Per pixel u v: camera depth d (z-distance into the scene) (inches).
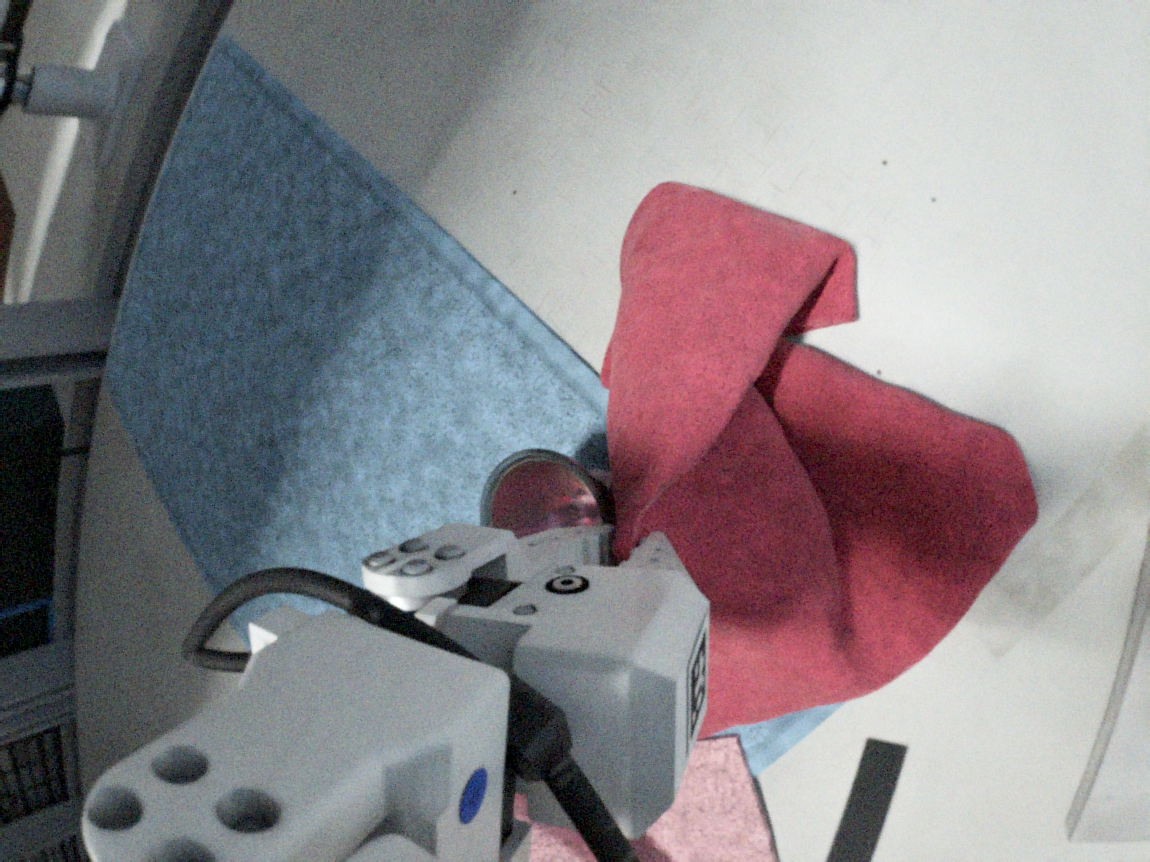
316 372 13.87
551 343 11.15
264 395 14.87
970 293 8.27
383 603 4.09
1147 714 6.84
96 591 23.45
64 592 28.11
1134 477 7.35
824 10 8.55
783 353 9.11
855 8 8.33
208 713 2.45
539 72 10.84
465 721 2.89
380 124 12.59
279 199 14.01
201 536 17.20
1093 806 7.25
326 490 14.14
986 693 8.64
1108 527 7.60
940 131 8.11
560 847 10.52
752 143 9.41
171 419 17.35
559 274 11.12
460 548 5.39
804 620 8.07
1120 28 6.38
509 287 11.59
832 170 8.93
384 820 2.65
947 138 8.08
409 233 12.27
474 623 4.47
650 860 11.35
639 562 6.45
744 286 8.14
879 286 8.87
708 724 9.98
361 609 4.08
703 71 9.57
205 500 16.82
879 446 8.51
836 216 9.01
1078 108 7.04
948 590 8.16
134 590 20.91
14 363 17.41
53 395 23.52
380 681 3.03
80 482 25.66
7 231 27.91
